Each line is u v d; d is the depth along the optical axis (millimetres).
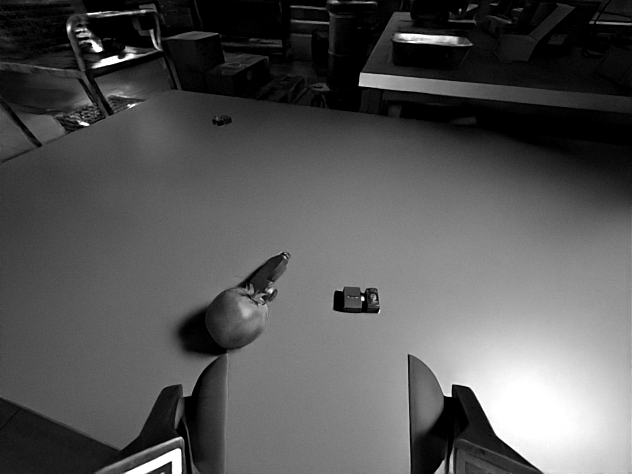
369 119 685
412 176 489
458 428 83
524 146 589
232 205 416
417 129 645
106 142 562
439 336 270
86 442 754
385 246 359
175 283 309
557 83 667
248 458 198
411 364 92
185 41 2120
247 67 2442
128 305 287
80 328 268
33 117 2410
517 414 222
